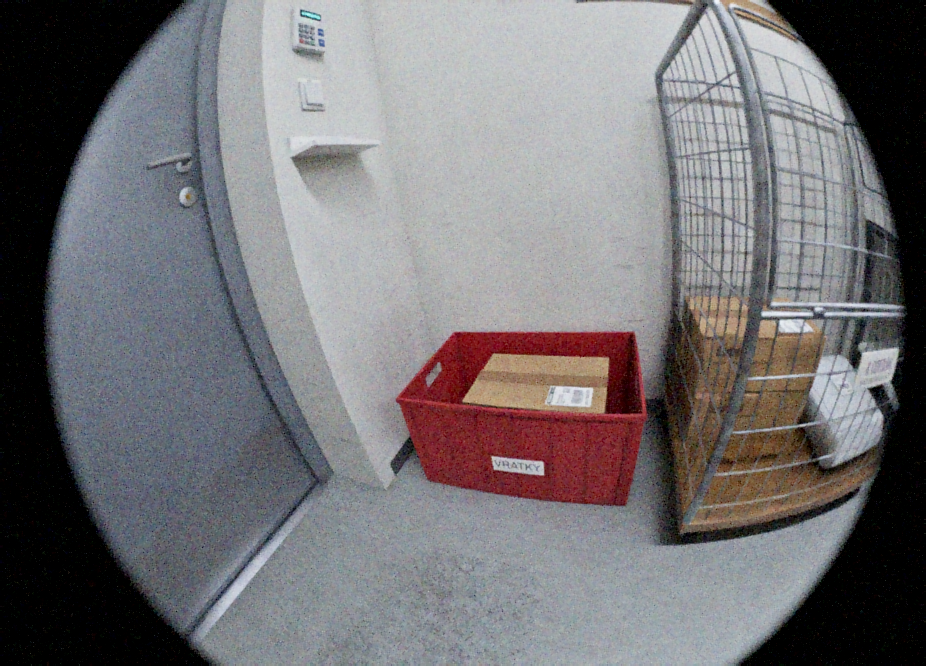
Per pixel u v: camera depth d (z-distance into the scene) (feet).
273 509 2.493
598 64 2.116
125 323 1.356
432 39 2.431
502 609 1.726
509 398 2.698
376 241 2.985
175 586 1.120
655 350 3.035
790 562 1.069
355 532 2.506
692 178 2.263
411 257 3.557
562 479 2.429
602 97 2.251
